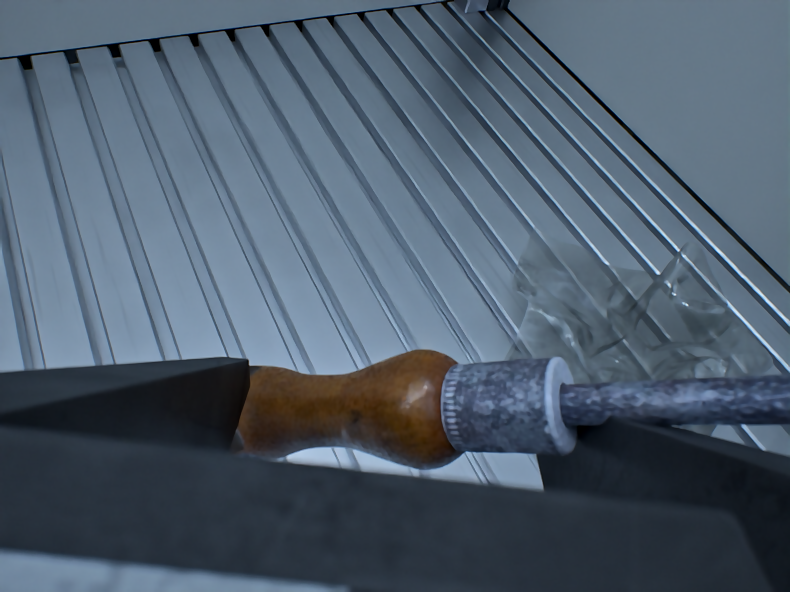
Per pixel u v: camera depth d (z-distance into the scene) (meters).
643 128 0.504
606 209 0.450
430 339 0.353
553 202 0.447
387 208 0.413
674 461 0.075
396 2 0.571
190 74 0.465
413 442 0.109
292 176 0.416
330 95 0.478
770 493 0.058
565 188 0.456
